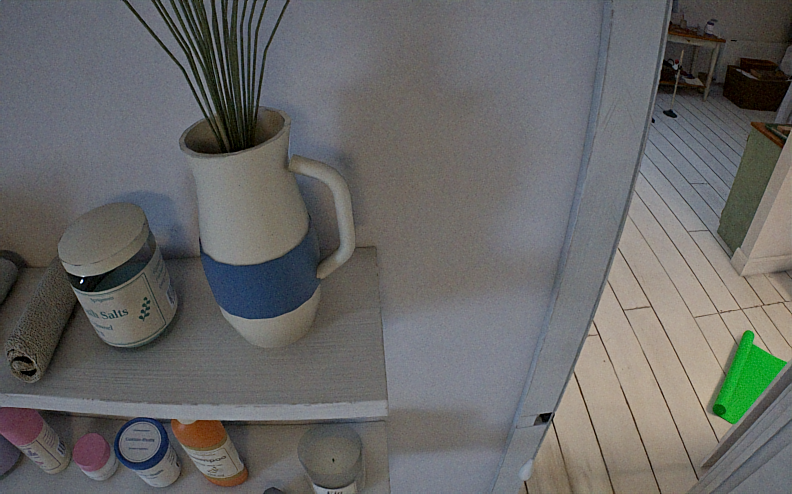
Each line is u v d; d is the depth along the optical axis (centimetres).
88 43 33.6
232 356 38.6
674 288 258.1
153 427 58.3
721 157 386.0
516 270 52.7
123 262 33.6
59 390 34.9
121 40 34.0
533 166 44.6
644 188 341.1
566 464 182.3
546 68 38.5
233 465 57.5
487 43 37.1
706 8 464.9
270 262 33.1
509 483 85.1
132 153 40.7
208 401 35.1
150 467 54.2
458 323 57.3
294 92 38.8
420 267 51.5
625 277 267.3
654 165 368.8
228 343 39.7
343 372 37.4
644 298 253.5
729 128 440.1
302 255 34.8
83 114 37.6
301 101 39.3
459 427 72.5
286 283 34.4
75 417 67.3
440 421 70.9
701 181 351.2
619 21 34.1
